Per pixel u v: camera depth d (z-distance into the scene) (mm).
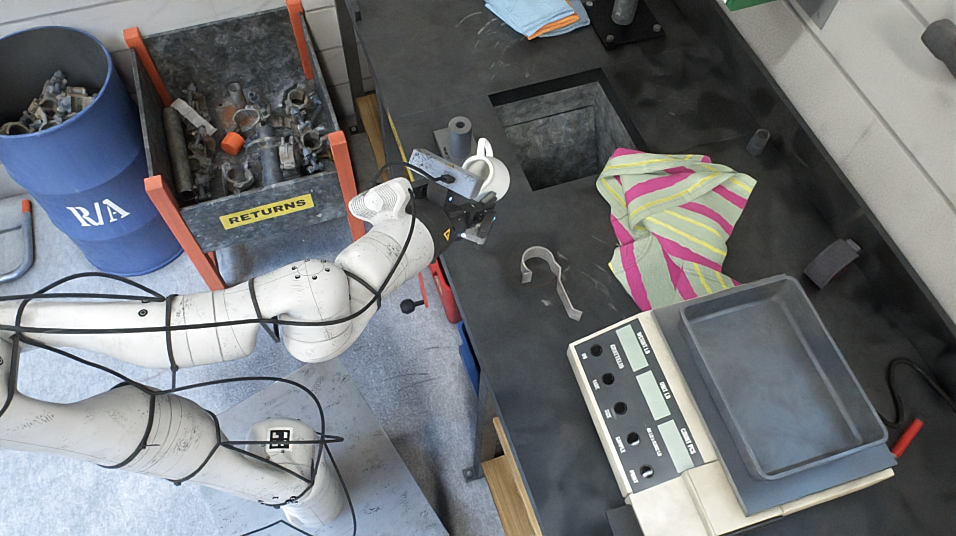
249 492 878
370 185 822
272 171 1958
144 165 1937
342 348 715
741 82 1405
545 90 1458
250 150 1983
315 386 1305
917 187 1080
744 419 972
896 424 1087
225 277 2212
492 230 1253
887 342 1164
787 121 1305
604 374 1058
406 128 1363
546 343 1148
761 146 1330
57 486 1888
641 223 1259
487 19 1518
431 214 830
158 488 1892
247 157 2070
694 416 996
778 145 1349
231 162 2060
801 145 1287
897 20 1031
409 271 792
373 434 1263
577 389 1111
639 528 975
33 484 1889
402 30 1495
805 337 1030
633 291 1194
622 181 1285
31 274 2201
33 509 1858
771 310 1056
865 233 1193
